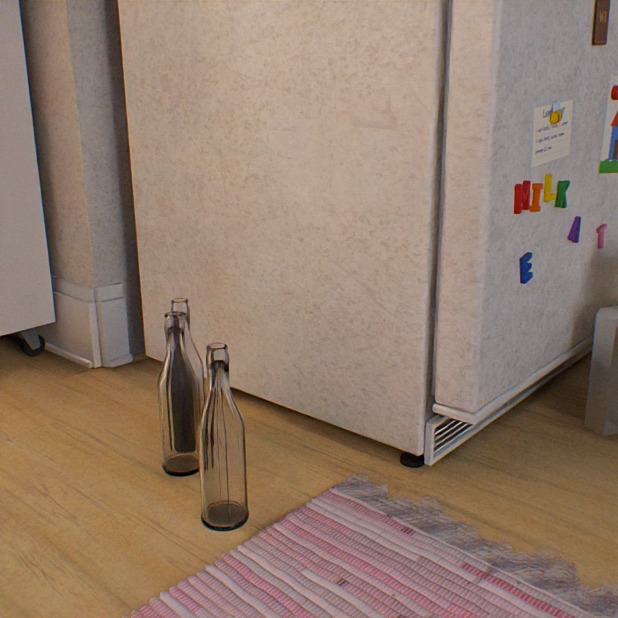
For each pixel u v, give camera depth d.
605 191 1.166
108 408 1.265
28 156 1.395
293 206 1.073
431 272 0.948
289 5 0.994
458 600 0.760
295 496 0.977
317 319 1.092
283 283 1.124
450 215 0.896
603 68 1.063
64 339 1.516
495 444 1.116
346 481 1.013
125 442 1.138
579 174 1.067
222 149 1.151
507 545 0.864
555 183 1.005
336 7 0.942
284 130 1.052
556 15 0.910
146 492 0.992
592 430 1.154
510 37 0.829
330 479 1.019
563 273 1.091
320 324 1.090
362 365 1.051
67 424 1.205
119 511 0.946
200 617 0.738
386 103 0.923
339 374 1.086
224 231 1.191
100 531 0.903
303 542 0.864
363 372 1.053
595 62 1.035
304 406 1.155
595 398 1.140
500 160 0.866
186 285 1.294
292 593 0.773
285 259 1.110
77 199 1.389
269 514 0.935
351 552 0.841
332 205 1.022
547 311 1.070
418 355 0.978
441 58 0.873
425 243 0.931
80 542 0.881
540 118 0.929
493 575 0.797
